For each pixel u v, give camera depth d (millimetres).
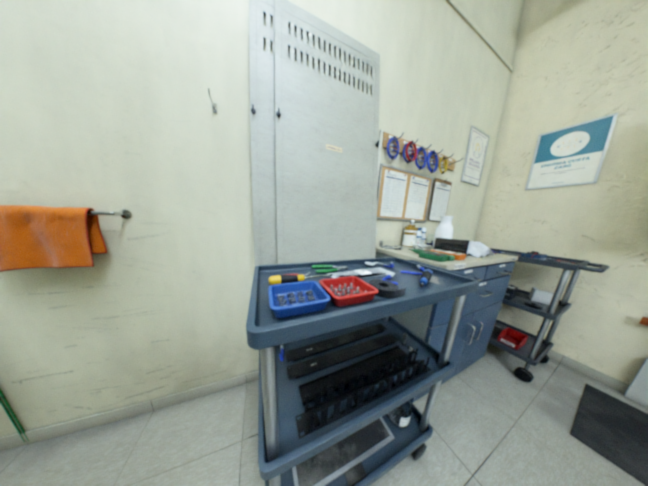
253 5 533
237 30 544
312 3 612
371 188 799
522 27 1145
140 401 679
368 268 590
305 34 603
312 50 620
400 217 1053
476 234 1522
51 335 518
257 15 542
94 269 533
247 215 696
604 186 892
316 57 629
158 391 701
